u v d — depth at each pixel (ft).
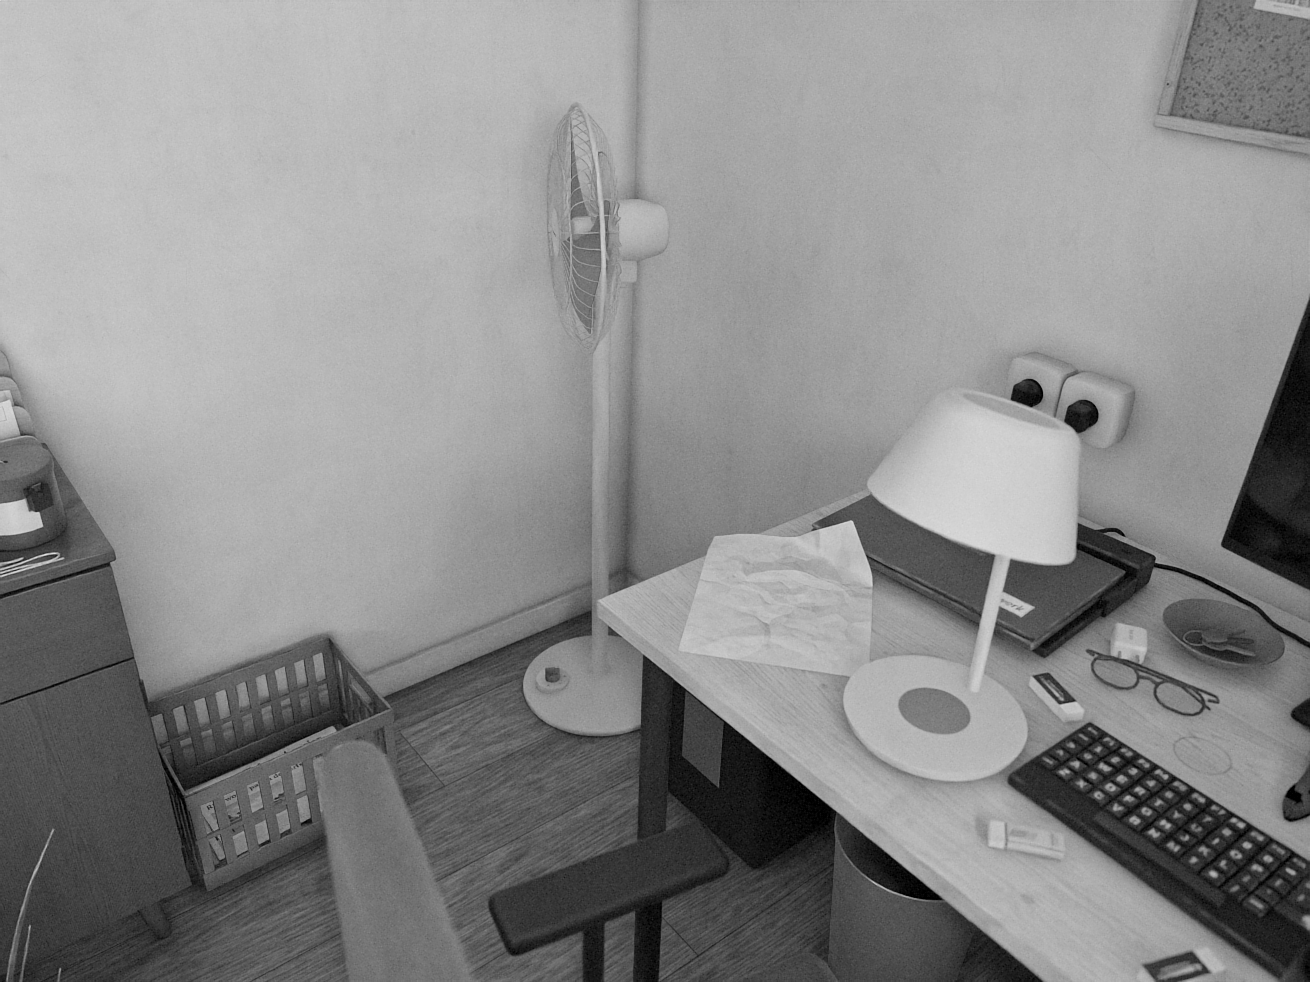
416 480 6.924
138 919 5.767
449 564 7.371
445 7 5.818
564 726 7.149
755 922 5.876
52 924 5.027
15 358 5.176
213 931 5.716
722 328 6.785
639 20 6.594
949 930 4.971
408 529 7.037
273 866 6.107
